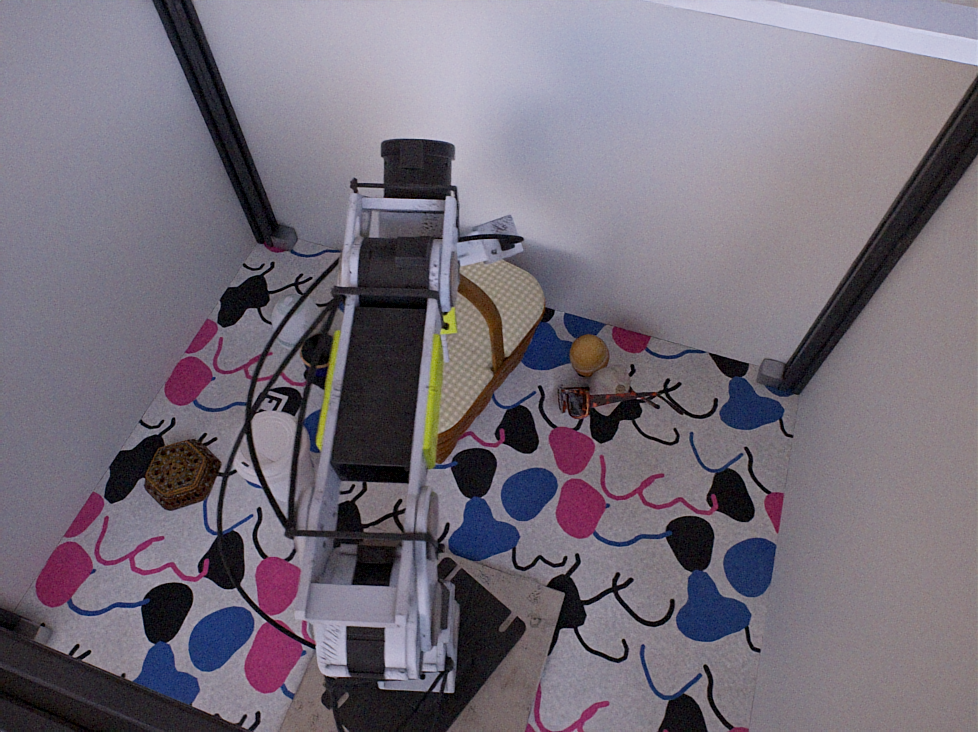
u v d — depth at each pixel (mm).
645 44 689
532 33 720
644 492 946
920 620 500
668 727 806
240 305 1105
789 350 989
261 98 928
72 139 763
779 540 902
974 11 449
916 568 528
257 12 814
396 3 744
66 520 920
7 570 847
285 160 1016
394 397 475
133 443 989
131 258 899
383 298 519
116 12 771
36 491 856
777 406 1008
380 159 948
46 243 768
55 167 752
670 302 990
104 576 897
